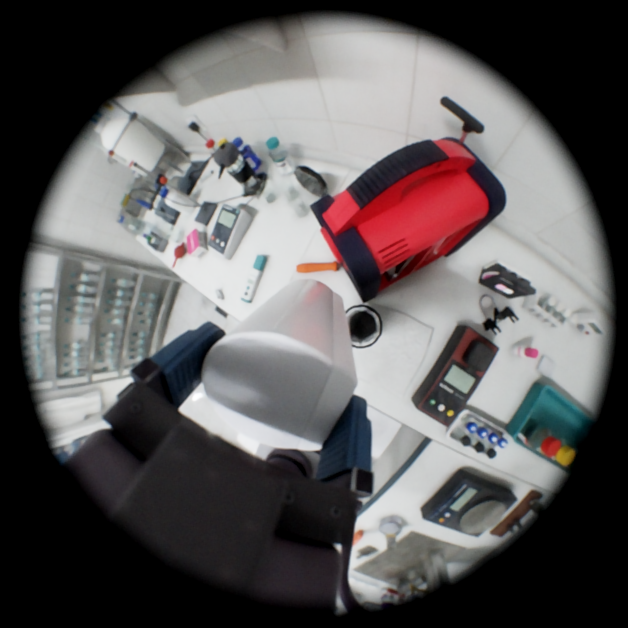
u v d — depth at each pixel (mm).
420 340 429
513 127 156
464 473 346
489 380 371
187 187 680
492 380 368
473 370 322
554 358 309
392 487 421
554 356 310
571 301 295
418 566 347
